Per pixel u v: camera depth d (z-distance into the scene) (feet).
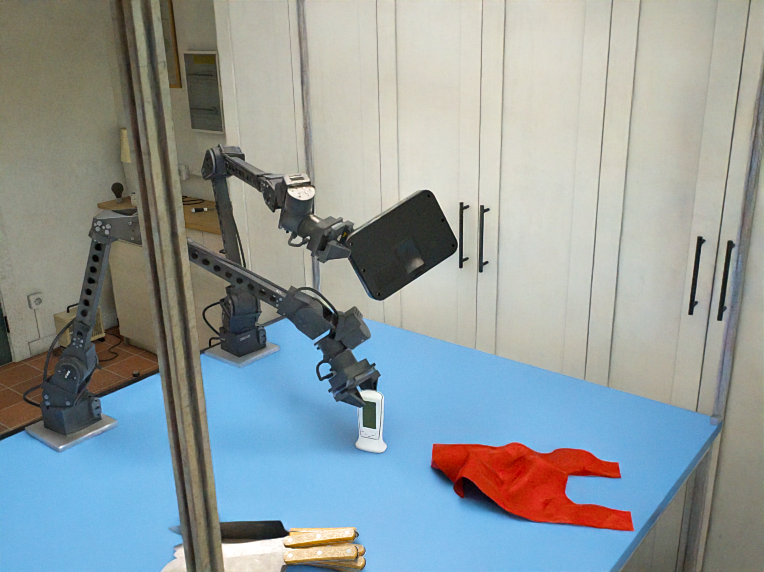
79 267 13.842
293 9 7.986
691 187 6.046
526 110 6.724
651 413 5.928
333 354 5.446
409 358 6.984
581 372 7.104
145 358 13.199
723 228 5.960
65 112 13.073
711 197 5.949
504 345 7.584
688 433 5.637
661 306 6.475
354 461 5.401
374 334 7.527
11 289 12.864
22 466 5.452
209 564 1.792
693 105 5.863
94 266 5.401
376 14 7.379
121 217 5.179
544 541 4.537
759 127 5.031
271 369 6.843
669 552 7.073
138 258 12.612
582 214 6.650
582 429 5.730
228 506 4.943
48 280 13.409
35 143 12.758
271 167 8.895
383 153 7.797
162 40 1.406
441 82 7.172
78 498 5.069
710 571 6.899
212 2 11.285
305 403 6.227
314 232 5.195
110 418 5.988
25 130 12.582
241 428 5.875
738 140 5.714
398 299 8.234
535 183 6.872
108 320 14.496
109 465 5.435
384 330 7.616
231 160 6.059
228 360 6.954
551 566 4.332
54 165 13.096
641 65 6.015
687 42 5.762
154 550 4.552
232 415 6.071
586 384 6.412
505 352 7.601
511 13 6.554
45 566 4.444
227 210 6.829
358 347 7.244
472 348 7.807
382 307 8.411
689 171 6.020
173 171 1.481
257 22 8.384
